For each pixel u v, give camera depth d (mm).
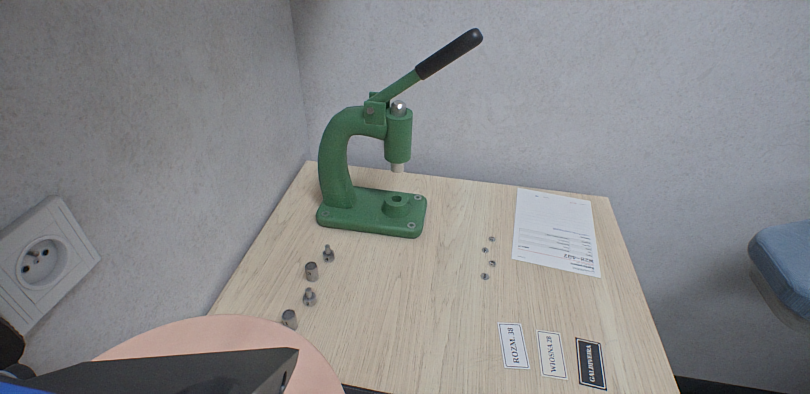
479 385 520
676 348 1188
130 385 69
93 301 403
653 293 1063
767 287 644
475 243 720
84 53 360
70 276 362
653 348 570
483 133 852
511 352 556
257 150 699
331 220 725
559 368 541
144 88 433
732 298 1029
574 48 719
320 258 680
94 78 373
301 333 569
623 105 768
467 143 873
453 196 823
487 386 519
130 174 429
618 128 798
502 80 775
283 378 110
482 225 758
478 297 628
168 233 500
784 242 635
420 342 564
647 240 958
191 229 544
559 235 743
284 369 105
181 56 483
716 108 744
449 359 546
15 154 314
